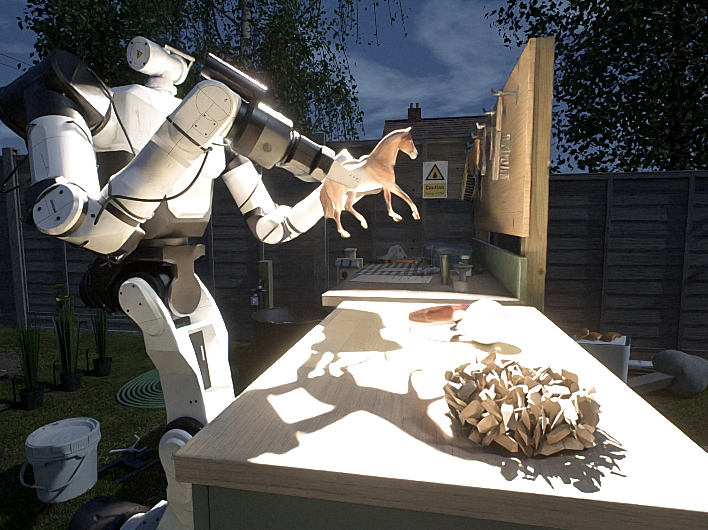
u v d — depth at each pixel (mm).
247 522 415
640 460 397
